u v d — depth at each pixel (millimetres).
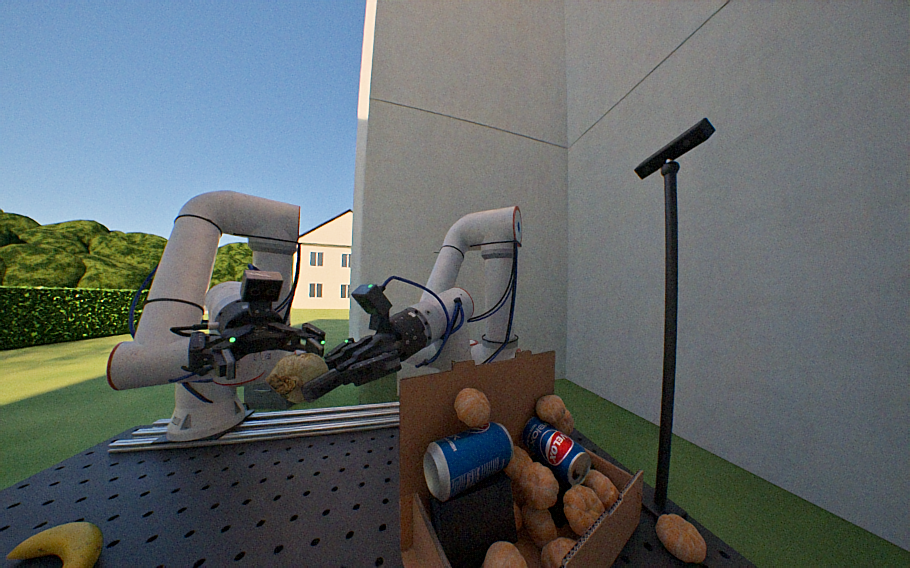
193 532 299
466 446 266
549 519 299
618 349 2208
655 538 314
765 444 1189
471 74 2561
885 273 839
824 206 1005
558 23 2944
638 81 1970
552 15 2915
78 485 341
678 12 1606
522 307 2777
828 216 994
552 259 2906
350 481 418
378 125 2272
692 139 317
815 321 1036
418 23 2371
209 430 486
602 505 294
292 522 328
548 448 359
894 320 815
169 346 325
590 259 2598
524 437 410
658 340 1831
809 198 1053
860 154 891
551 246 2902
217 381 369
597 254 2497
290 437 538
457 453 255
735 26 1295
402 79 2327
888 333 829
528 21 2798
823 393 999
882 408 832
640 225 2002
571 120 2893
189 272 390
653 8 1793
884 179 834
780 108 1137
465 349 443
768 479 1163
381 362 258
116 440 470
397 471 452
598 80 2433
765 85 1188
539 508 297
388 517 349
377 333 349
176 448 465
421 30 2381
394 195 2327
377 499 382
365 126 4659
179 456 442
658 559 285
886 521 791
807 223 1063
